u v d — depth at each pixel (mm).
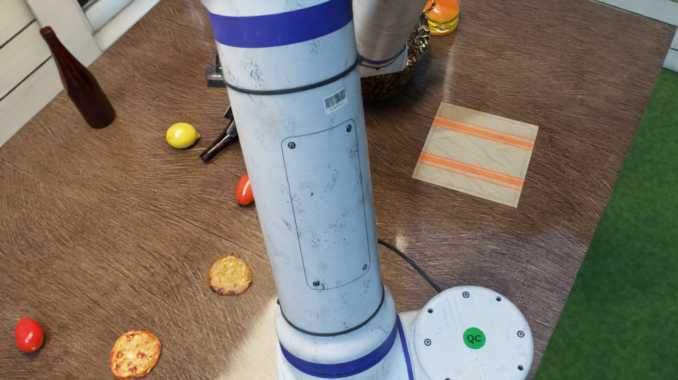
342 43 489
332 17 470
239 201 1182
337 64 492
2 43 1333
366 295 645
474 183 1199
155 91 1410
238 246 1157
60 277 1145
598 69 1351
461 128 1280
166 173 1270
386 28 741
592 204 1154
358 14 760
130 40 1520
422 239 1137
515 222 1144
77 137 1346
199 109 1367
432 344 726
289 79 479
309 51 471
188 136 1264
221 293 1095
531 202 1166
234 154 1285
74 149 1326
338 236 580
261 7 445
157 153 1302
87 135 1347
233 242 1163
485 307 747
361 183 573
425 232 1145
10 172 1302
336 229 574
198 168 1271
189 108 1371
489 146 1248
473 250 1116
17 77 1407
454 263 1104
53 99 1420
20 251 1185
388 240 1141
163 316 1085
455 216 1160
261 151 529
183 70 1443
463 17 1479
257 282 1111
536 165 1214
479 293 758
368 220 605
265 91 486
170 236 1180
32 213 1236
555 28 1436
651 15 2313
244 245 1157
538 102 1308
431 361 714
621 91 1310
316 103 496
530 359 710
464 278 1086
